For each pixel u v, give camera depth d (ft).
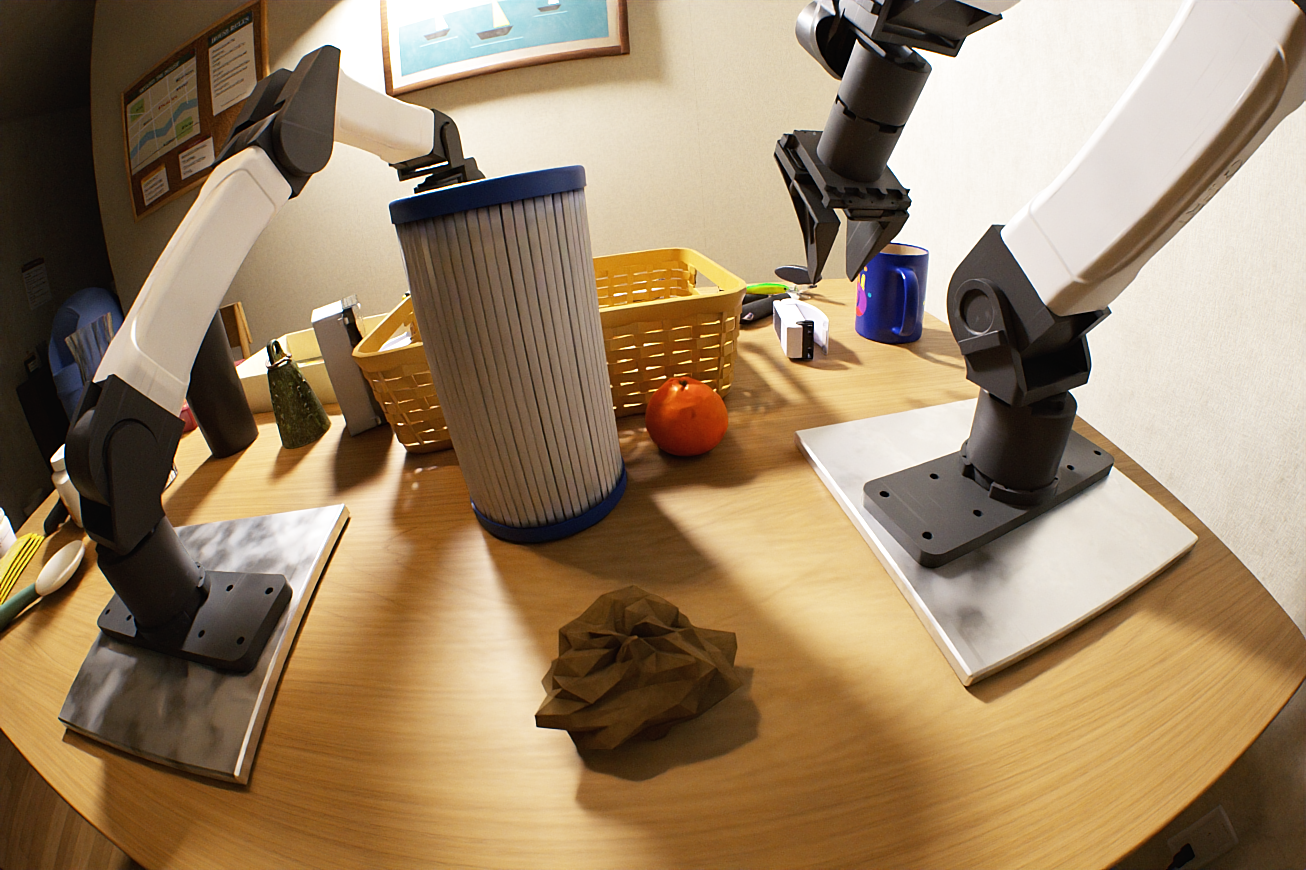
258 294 3.746
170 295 0.640
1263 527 0.910
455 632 0.765
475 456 0.874
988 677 0.609
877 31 0.779
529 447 0.857
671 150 3.710
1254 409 0.959
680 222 4.012
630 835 0.478
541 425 0.867
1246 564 0.973
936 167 2.788
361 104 1.150
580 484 0.941
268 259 3.609
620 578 0.871
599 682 0.559
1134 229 0.486
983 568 0.755
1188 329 1.236
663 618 0.649
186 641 0.592
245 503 1.104
